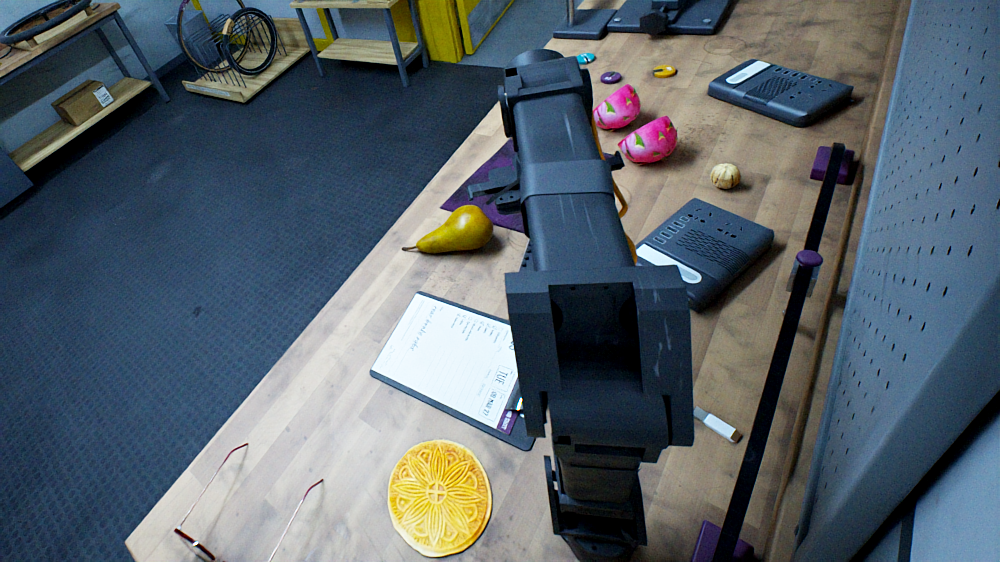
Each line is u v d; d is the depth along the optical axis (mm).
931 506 218
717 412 590
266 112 3521
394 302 855
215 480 721
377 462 669
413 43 3216
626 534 472
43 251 3078
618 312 279
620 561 493
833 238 699
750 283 689
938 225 258
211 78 4198
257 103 3675
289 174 2852
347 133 2980
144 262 2667
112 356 2224
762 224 748
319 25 3866
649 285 258
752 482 463
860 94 869
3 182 3523
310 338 855
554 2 3377
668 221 769
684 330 254
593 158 345
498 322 761
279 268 2304
